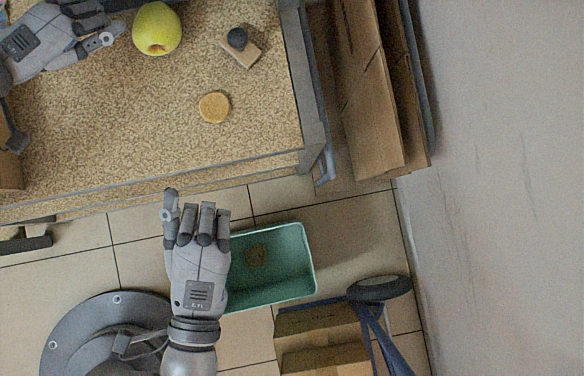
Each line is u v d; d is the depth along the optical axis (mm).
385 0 1112
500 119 823
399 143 966
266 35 844
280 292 1458
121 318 1634
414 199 1477
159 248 1688
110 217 1692
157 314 1634
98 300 1636
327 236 1691
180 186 1195
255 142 838
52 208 1193
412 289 1685
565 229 691
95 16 700
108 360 1536
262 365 1676
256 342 1678
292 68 843
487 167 913
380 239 1691
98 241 1689
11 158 804
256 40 844
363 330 1671
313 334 1374
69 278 1684
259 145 838
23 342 1677
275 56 843
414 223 1536
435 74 1089
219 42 818
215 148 837
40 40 654
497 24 769
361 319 1673
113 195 1194
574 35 585
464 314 1225
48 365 1628
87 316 1634
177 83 841
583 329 693
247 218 1694
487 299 1048
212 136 838
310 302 1677
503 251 917
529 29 681
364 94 1205
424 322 1632
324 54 1676
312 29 1679
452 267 1245
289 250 1684
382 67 973
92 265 1686
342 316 1463
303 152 941
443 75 1042
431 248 1402
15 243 1451
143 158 837
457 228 1147
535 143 727
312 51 1078
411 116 1086
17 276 1684
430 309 1559
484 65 843
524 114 742
